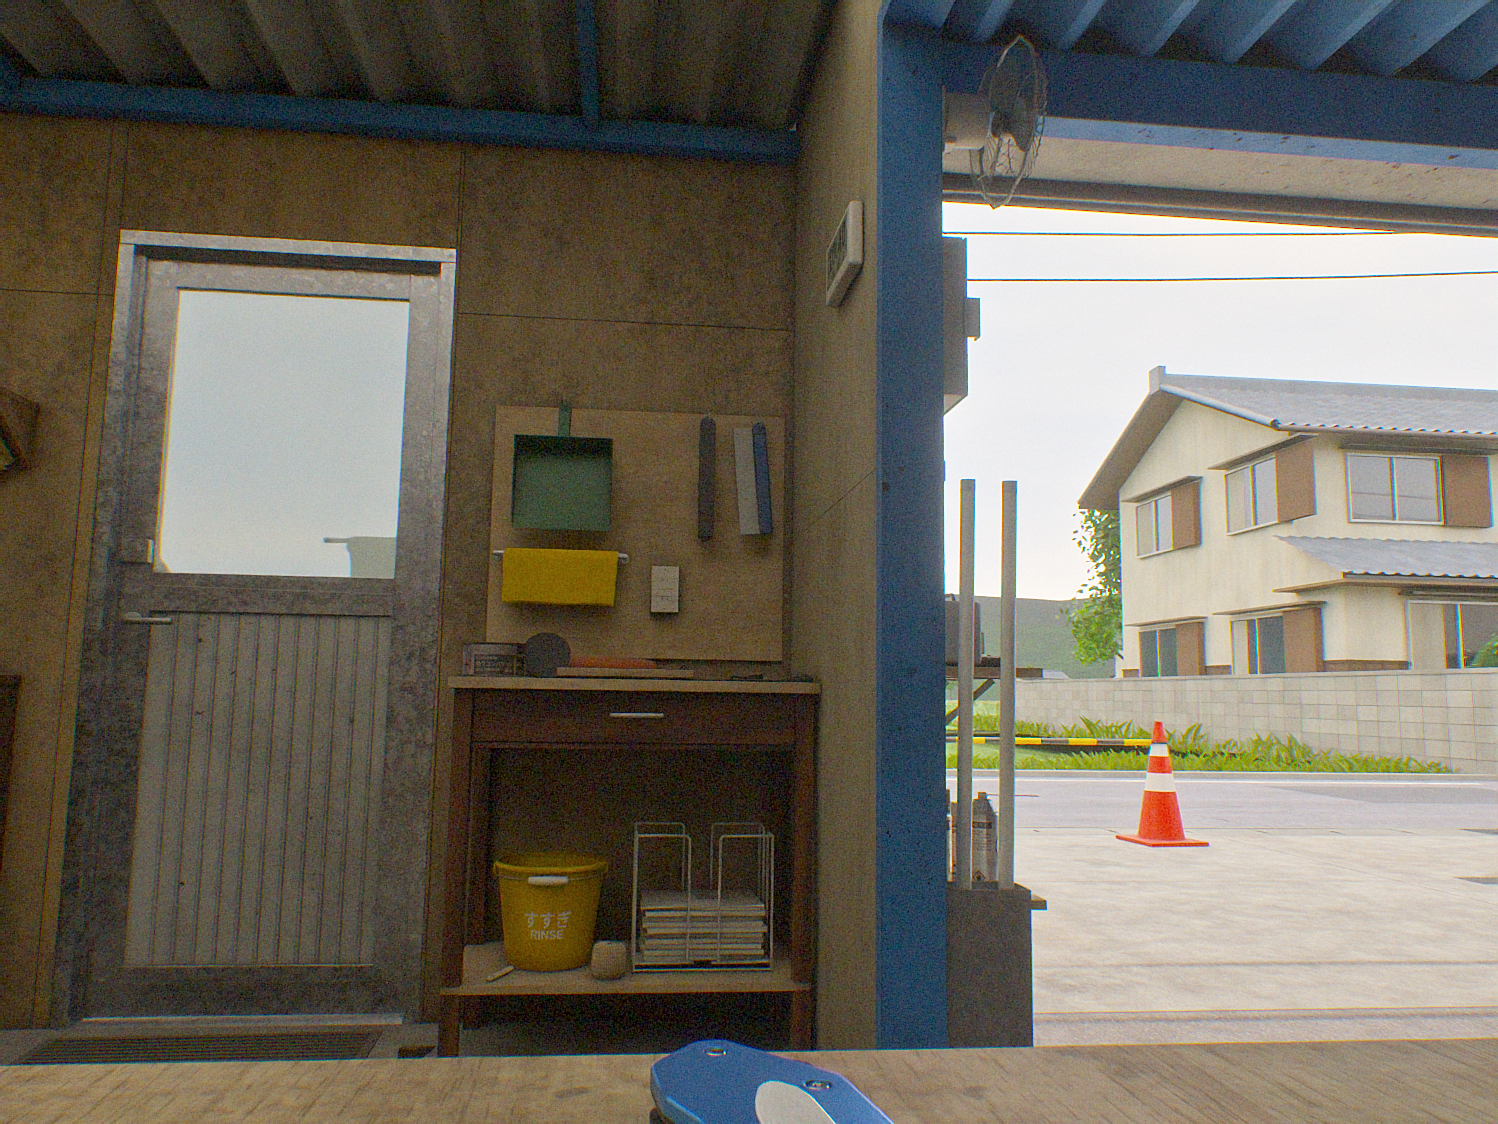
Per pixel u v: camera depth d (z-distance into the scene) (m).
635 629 2.851
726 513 2.913
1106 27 2.674
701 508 2.820
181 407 2.873
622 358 2.947
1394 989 3.170
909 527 1.888
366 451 2.912
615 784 2.813
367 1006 2.738
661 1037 2.618
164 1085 0.229
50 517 2.740
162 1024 2.641
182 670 2.795
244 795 2.773
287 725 2.807
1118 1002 2.986
